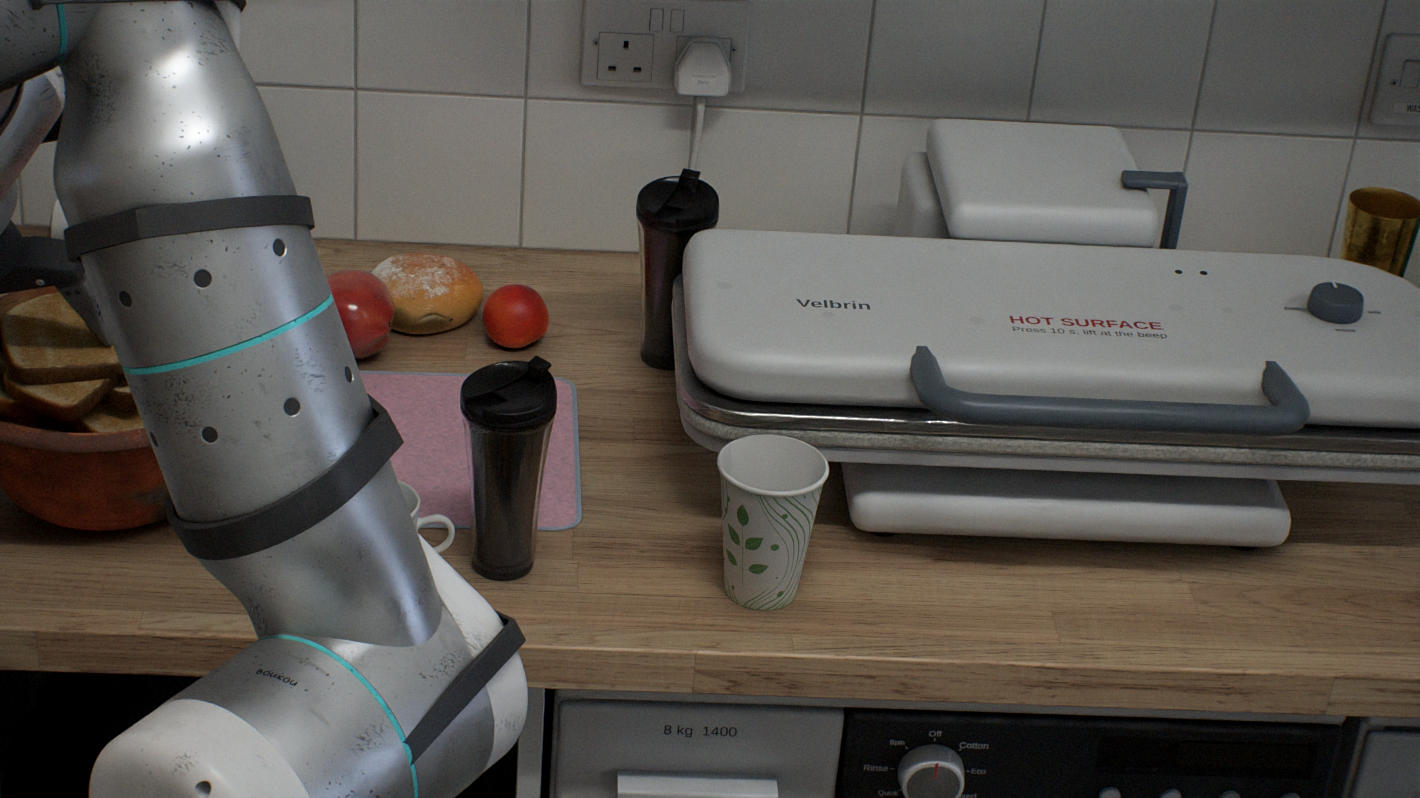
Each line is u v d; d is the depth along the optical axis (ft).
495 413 5.602
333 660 3.788
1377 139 7.292
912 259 6.298
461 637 3.926
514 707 3.998
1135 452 5.952
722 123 7.201
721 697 5.954
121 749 3.642
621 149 7.234
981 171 6.596
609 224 7.358
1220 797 6.146
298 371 3.701
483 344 6.869
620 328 7.002
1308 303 6.191
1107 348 5.955
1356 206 7.087
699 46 6.965
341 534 3.760
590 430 6.508
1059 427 5.631
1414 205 7.039
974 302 6.116
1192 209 7.392
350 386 3.790
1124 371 5.886
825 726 6.000
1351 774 6.164
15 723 7.977
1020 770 6.089
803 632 5.782
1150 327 6.063
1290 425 5.651
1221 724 6.051
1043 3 7.042
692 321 6.002
